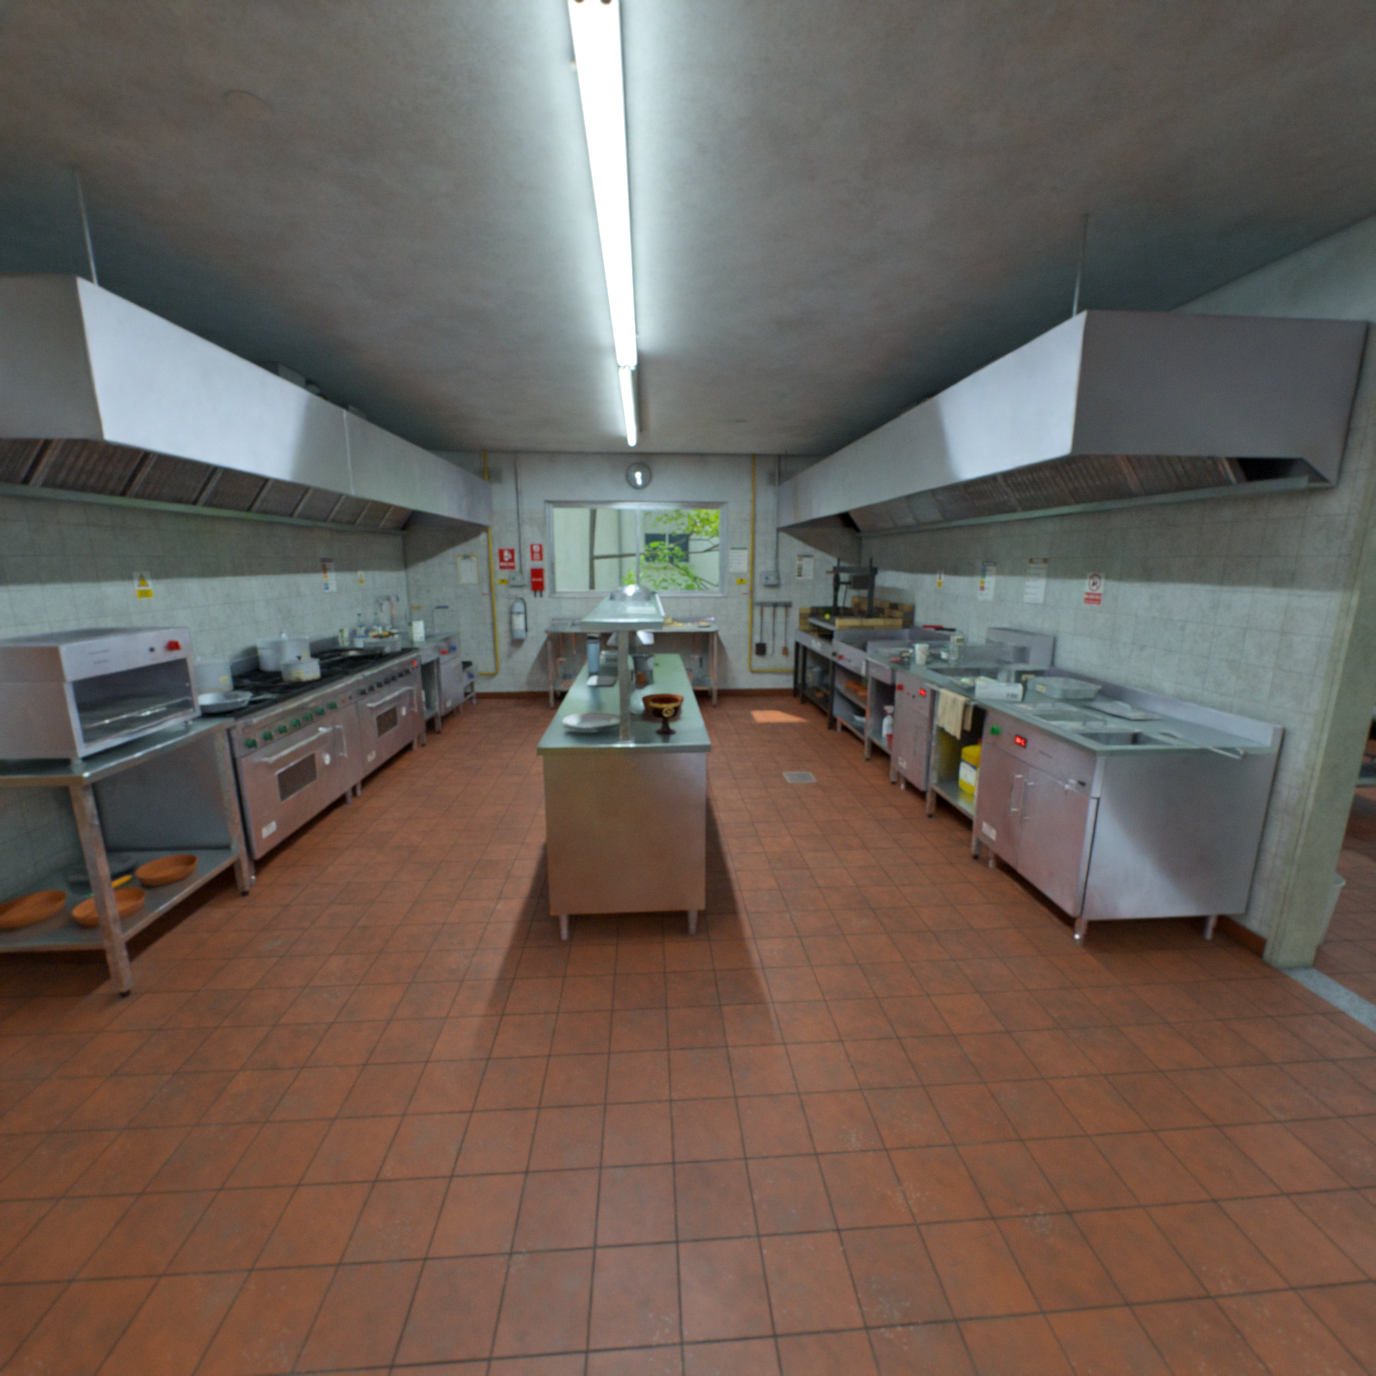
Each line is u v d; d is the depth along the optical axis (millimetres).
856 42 1417
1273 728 2426
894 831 3736
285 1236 1484
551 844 2522
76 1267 1412
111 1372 1227
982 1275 1405
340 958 2533
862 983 2389
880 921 2801
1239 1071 1968
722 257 2436
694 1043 2090
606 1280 1396
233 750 2903
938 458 3103
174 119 1660
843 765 4944
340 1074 1958
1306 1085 1913
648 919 2816
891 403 4693
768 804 4151
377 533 6229
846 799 4238
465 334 3268
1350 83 1522
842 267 2517
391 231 2240
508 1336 1293
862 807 4101
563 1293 1371
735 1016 2215
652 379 4084
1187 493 2710
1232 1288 1375
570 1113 1823
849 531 7186
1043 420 2280
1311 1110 1825
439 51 1443
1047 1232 1495
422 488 4612
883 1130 1769
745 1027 2163
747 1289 1379
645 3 1318
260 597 4321
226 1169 1647
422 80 1531
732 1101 1865
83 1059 2009
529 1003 2279
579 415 5098
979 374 2711
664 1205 1561
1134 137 1730
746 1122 1795
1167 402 2125
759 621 7333
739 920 2809
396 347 3466
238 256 2419
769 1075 1960
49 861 2764
